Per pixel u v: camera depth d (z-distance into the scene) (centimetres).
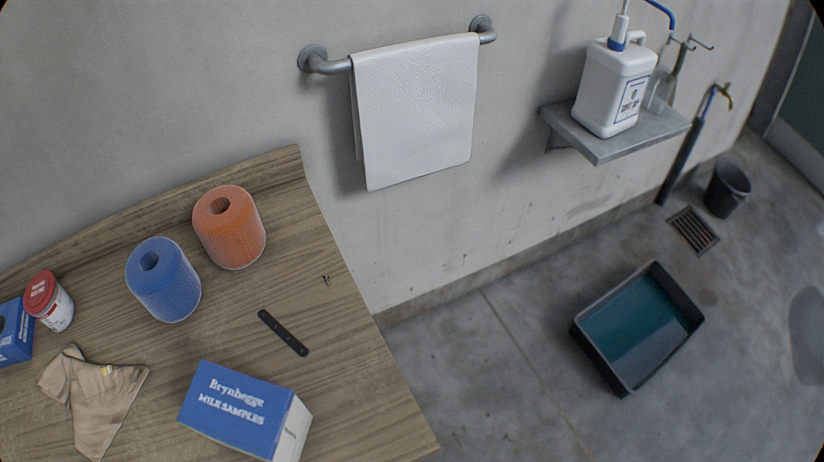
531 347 152.3
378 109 74.5
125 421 49.6
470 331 157.4
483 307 164.1
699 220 195.2
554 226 161.8
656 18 97.9
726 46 126.9
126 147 62.0
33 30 36.4
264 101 71.0
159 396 53.2
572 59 97.5
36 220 58.5
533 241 162.3
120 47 48.9
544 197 141.5
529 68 93.9
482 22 77.8
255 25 59.3
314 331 62.0
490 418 134.9
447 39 70.7
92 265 69.0
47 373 50.5
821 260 172.2
